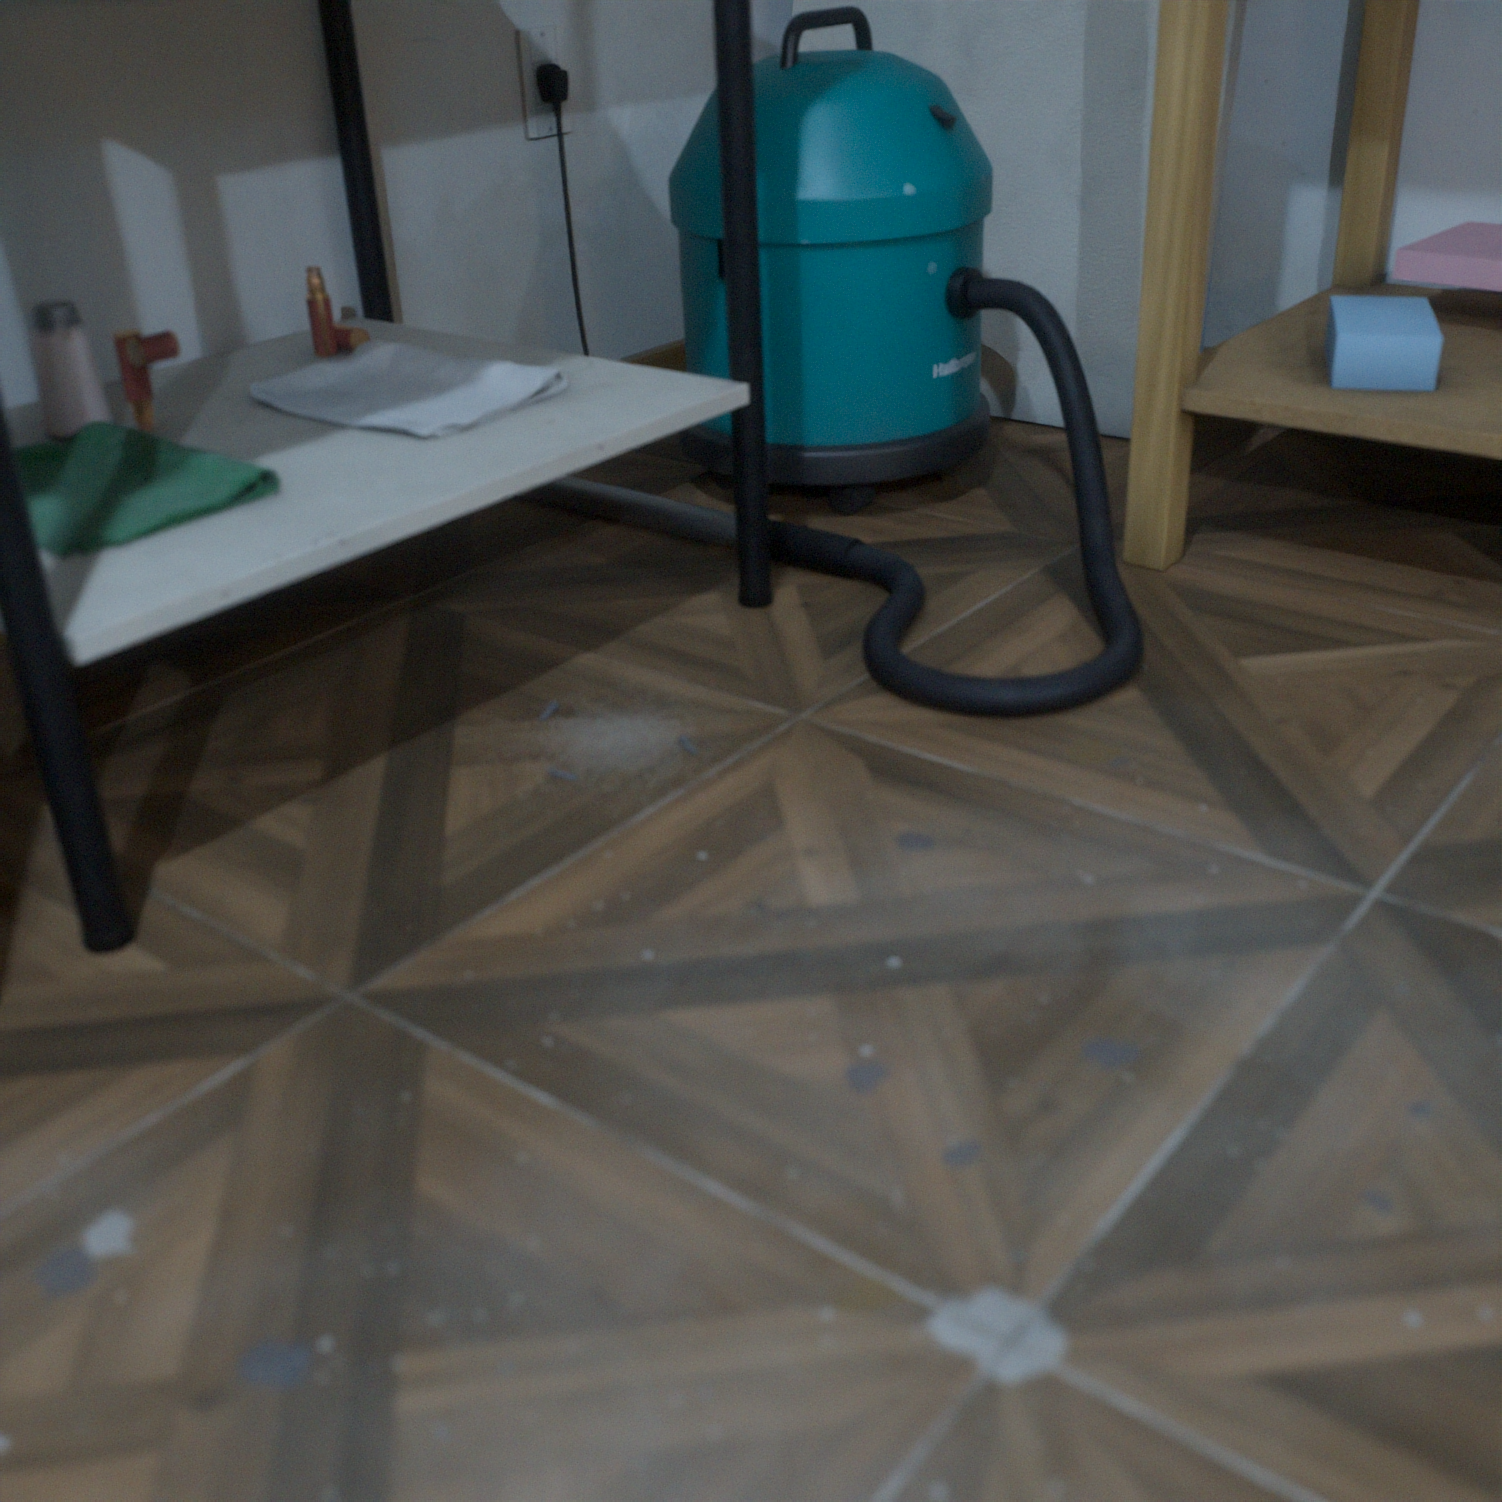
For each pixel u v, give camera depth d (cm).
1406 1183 86.9
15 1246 86.8
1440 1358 76.7
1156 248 151.2
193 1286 83.8
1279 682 140.5
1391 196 187.2
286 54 168.2
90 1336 81.1
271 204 171.3
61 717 103.3
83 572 112.7
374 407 143.9
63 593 109.3
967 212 169.4
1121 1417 74.5
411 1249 85.5
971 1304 80.7
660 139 213.7
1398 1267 81.7
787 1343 79.0
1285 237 200.5
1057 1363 77.4
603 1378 77.6
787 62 167.3
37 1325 81.9
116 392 154.7
